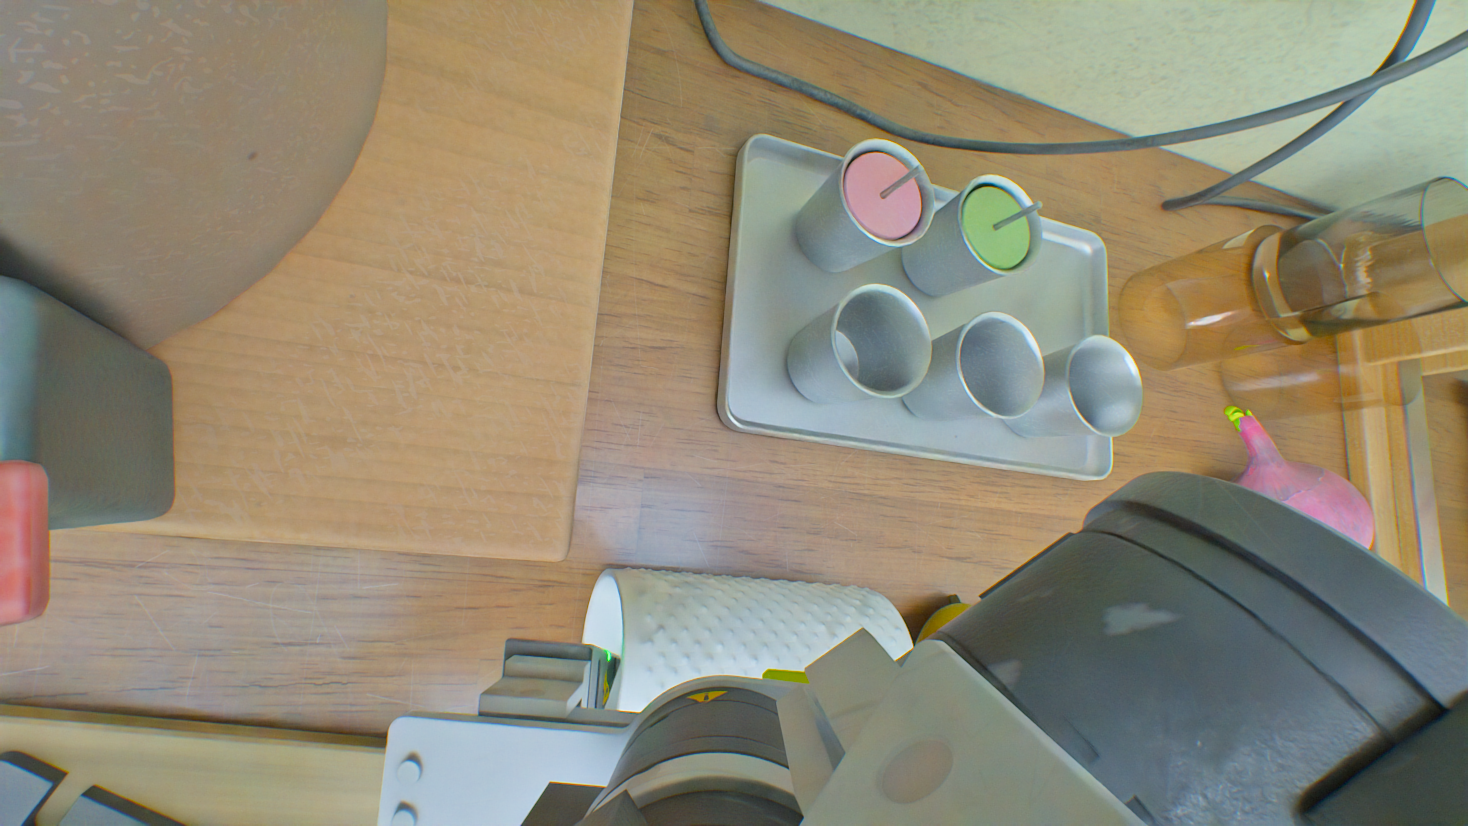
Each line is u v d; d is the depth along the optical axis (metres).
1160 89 0.427
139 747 0.227
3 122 0.071
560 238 0.169
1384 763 0.061
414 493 0.149
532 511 0.157
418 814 0.166
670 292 0.335
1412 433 0.486
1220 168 0.503
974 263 0.337
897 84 0.404
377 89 0.150
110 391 0.105
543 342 0.164
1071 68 0.416
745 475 0.334
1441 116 0.430
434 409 0.153
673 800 0.105
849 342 0.357
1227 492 0.081
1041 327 0.412
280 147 0.114
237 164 0.107
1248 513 0.077
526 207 0.167
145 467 0.115
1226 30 0.378
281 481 0.141
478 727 0.169
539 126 0.171
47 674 0.234
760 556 0.330
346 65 0.124
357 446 0.146
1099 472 0.402
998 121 0.428
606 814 0.079
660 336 0.330
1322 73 0.403
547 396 0.162
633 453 0.316
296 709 0.257
